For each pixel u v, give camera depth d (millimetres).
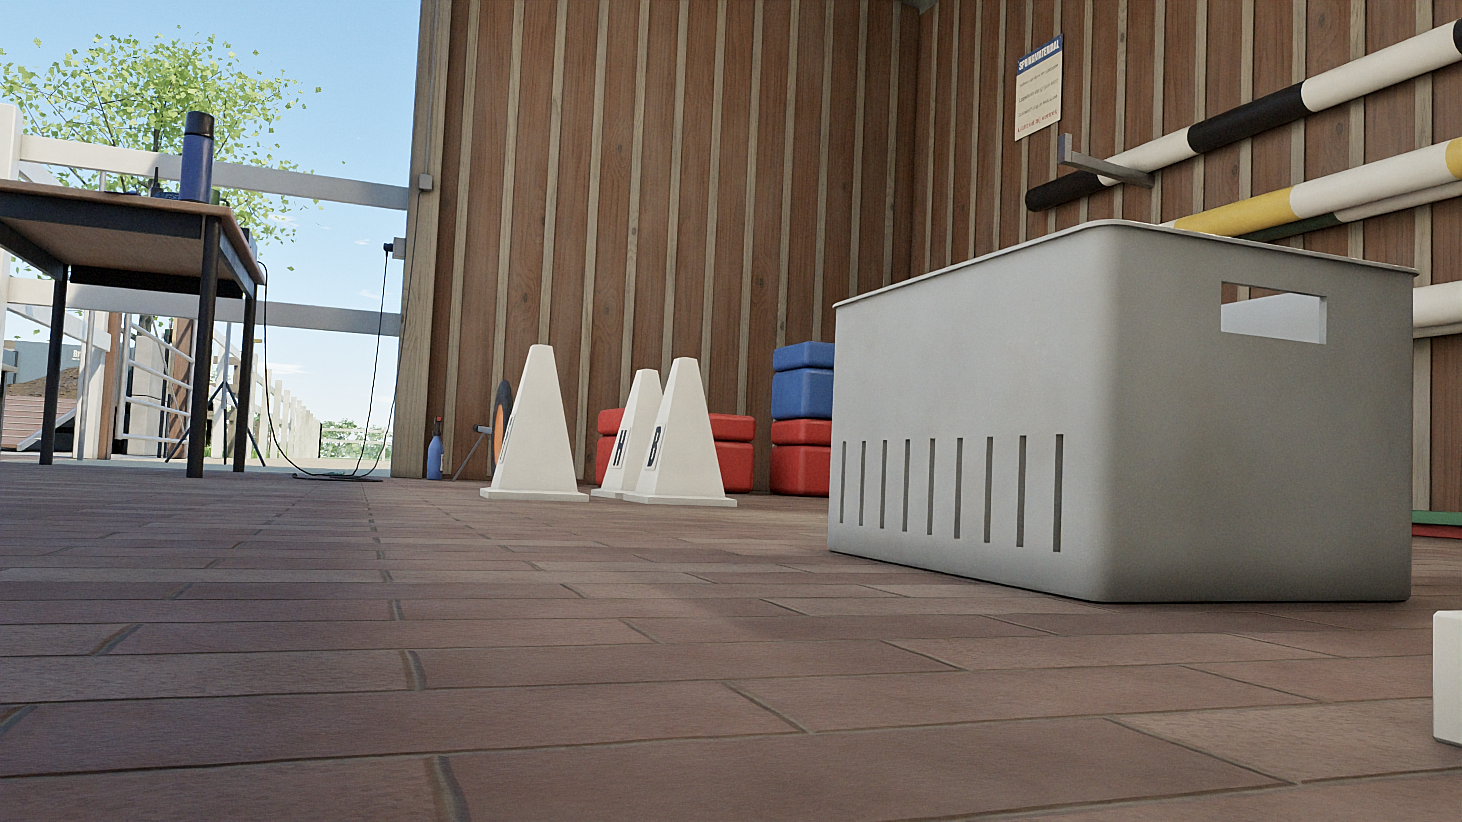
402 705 296
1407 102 2704
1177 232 666
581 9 4540
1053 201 3964
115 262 3481
